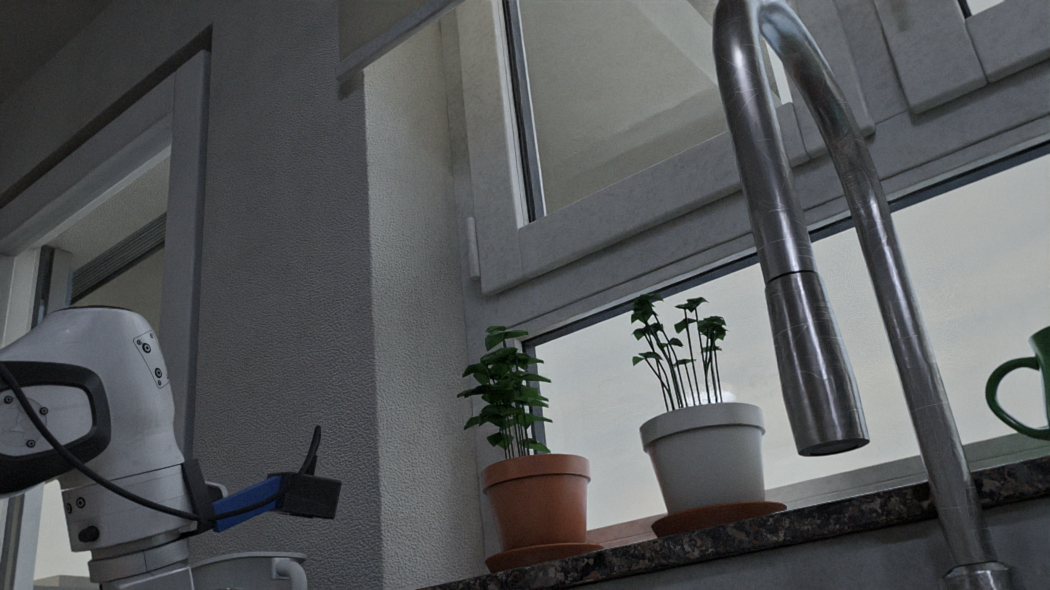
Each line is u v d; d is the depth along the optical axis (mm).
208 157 1442
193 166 1475
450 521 1077
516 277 1165
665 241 1060
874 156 927
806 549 689
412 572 1000
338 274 1152
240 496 717
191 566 946
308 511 722
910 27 919
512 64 1322
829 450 420
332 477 1056
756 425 811
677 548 739
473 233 1225
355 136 1209
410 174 1245
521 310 1171
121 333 670
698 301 886
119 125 1695
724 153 1017
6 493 592
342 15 1273
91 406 628
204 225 1393
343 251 1158
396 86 1288
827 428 404
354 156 1198
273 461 1133
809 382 414
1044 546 594
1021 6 855
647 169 1079
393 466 1031
